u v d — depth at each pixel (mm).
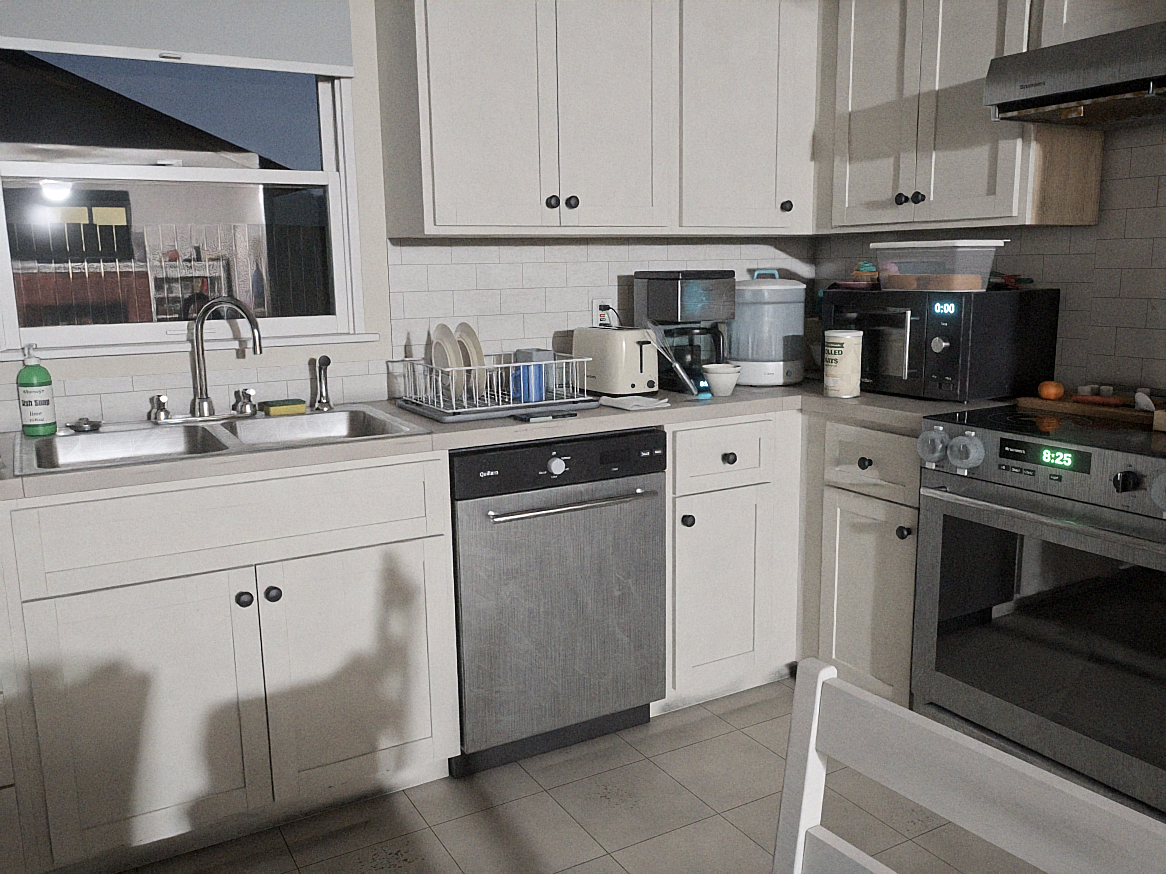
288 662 2120
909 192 2704
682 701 2840
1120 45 2001
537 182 2570
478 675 2361
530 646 2422
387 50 2548
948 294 2460
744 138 2882
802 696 910
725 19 2787
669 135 2766
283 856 2159
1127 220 2499
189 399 2508
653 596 2591
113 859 2104
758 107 2891
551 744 2600
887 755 834
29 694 1892
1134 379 2526
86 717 1938
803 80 2975
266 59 2455
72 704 1922
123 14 2294
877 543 2563
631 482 2501
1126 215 2500
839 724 878
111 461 2297
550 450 2363
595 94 2616
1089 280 2604
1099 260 2575
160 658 1992
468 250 2828
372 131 2647
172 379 2480
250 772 2114
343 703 2206
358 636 2200
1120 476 1892
